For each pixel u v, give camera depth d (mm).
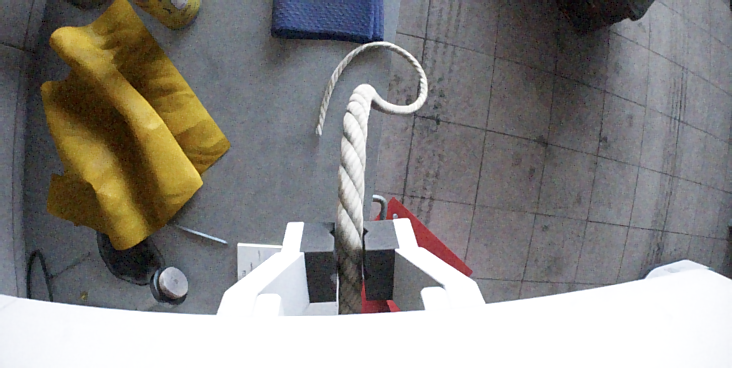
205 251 431
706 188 1570
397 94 1291
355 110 114
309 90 428
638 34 1407
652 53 1428
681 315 56
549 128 1385
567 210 1437
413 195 1338
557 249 1450
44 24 365
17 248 379
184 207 422
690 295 60
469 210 1374
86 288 413
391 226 105
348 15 418
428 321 61
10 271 363
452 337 57
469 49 1309
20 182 380
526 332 57
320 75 428
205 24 402
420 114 1309
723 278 63
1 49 305
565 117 1391
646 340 52
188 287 433
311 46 423
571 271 1474
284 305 89
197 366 50
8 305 55
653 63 1434
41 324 52
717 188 1588
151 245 421
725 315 53
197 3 385
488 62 1322
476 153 1353
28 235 392
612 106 1420
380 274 99
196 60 406
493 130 1353
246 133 424
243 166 427
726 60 1518
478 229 1387
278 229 441
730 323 51
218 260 435
